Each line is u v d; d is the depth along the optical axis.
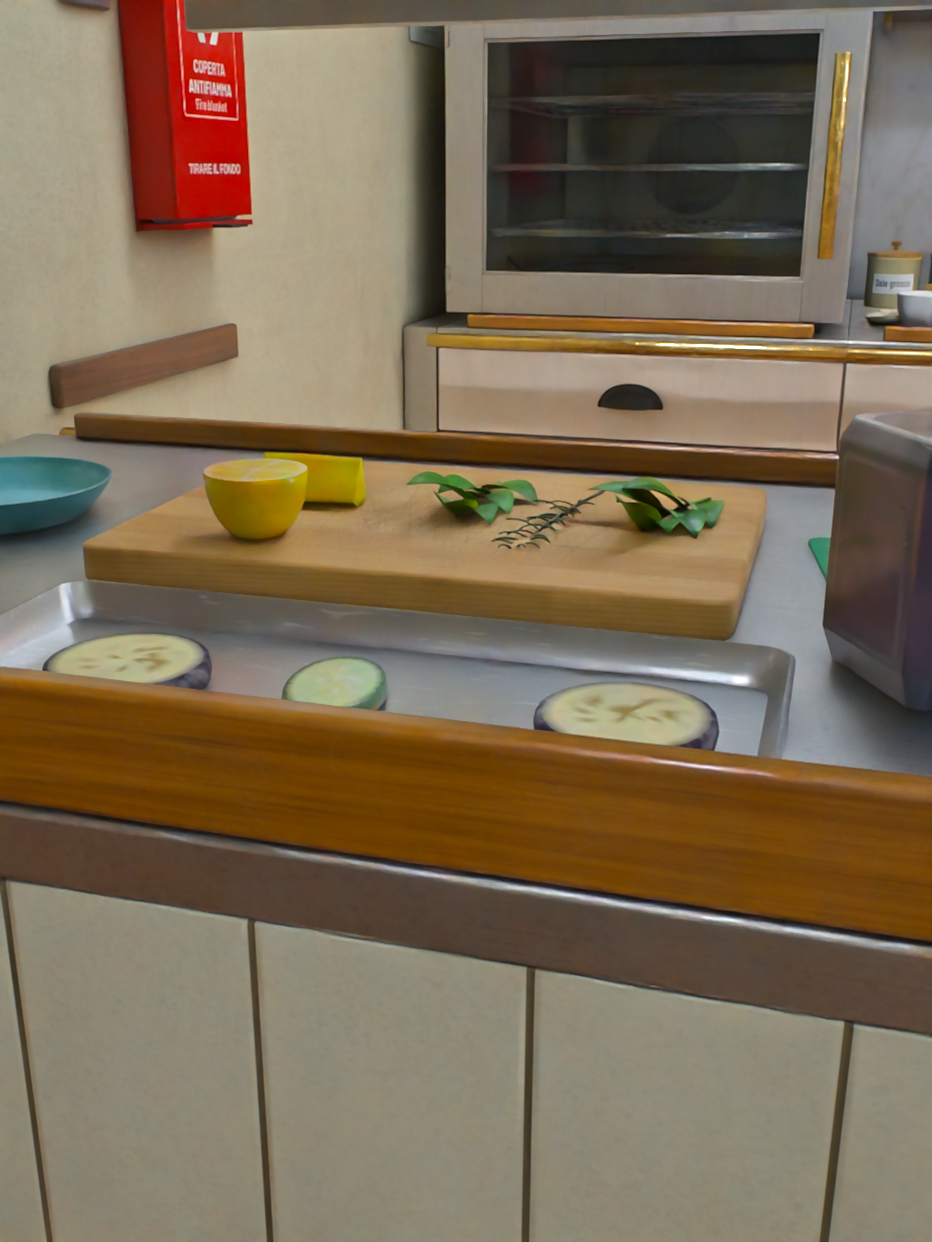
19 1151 0.517
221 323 1.494
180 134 1.269
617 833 0.397
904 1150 0.401
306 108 1.665
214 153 1.338
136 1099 0.489
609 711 0.508
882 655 0.551
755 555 0.757
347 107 1.795
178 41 1.248
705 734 0.488
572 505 0.781
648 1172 0.432
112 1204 0.511
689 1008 0.407
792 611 0.671
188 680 0.545
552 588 0.639
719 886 0.393
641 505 0.707
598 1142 0.434
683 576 0.655
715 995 0.404
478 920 0.420
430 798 0.413
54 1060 0.495
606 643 0.584
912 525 0.523
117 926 0.465
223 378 1.512
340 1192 0.474
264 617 0.629
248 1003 0.458
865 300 2.401
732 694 0.556
